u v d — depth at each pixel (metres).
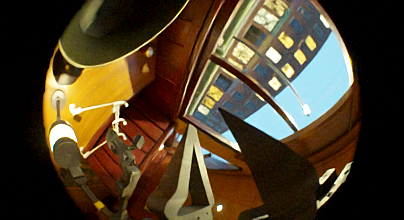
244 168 1.231
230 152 0.979
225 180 2.049
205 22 0.267
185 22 0.294
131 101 0.876
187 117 0.928
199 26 0.288
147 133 0.839
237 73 0.416
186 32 0.332
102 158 0.444
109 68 0.243
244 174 1.531
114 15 0.072
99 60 0.066
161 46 0.433
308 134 0.293
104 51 0.079
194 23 0.283
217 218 1.039
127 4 0.075
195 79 0.549
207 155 1.239
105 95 0.290
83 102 0.159
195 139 0.078
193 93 0.660
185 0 0.103
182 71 0.499
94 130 0.265
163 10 0.119
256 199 0.881
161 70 0.571
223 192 1.712
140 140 0.272
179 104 0.735
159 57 0.503
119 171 0.494
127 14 0.103
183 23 0.300
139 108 0.917
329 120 0.152
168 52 0.449
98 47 0.070
